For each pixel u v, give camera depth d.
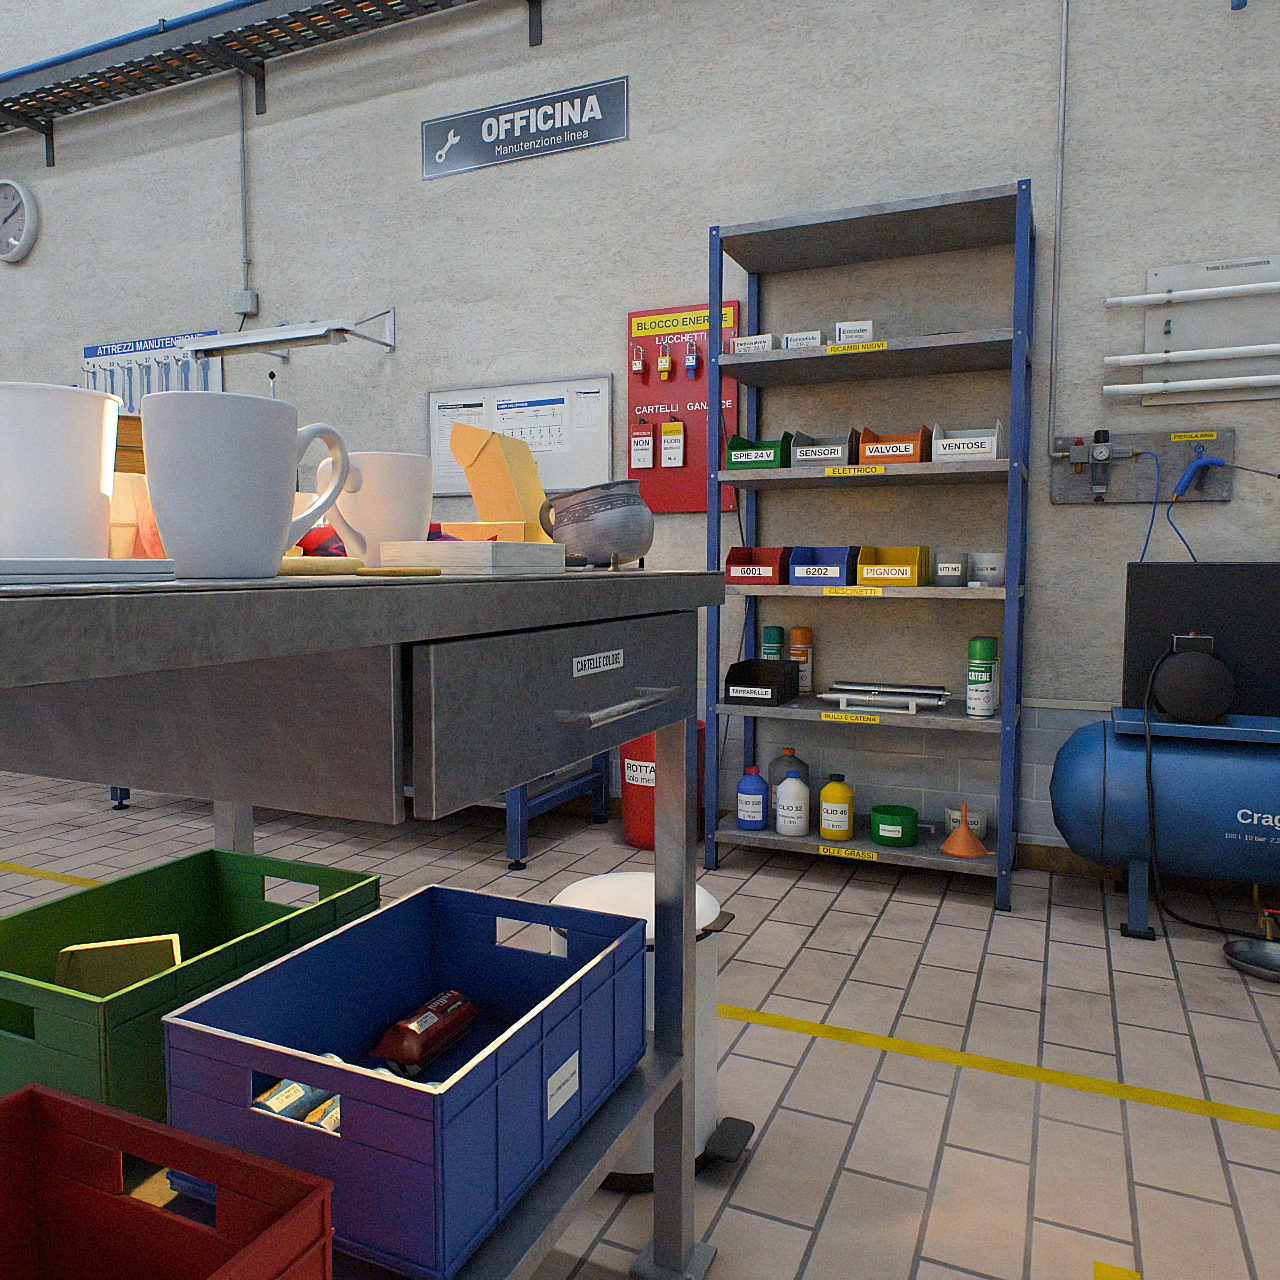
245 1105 0.838
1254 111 2.400
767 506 2.973
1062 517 2.636
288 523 0.574
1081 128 2.558
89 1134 0.731
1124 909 2.412
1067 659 2.654
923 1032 1.778
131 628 0.424
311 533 0.882
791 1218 1.273
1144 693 2.453
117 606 0.417
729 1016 1.838
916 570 2.448
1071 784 2.320
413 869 2.717
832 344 2.487
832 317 2.855
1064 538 2.638
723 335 2.974
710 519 2.651
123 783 0.748
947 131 2.693
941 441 2.400
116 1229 0.725
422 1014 1.095
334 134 3.553
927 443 2.548
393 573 0.649
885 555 2.704
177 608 0.445
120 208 4.025
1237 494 2.467
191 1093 0.865
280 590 0.503
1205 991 1.951
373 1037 1.134
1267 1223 1.267
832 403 2.871
